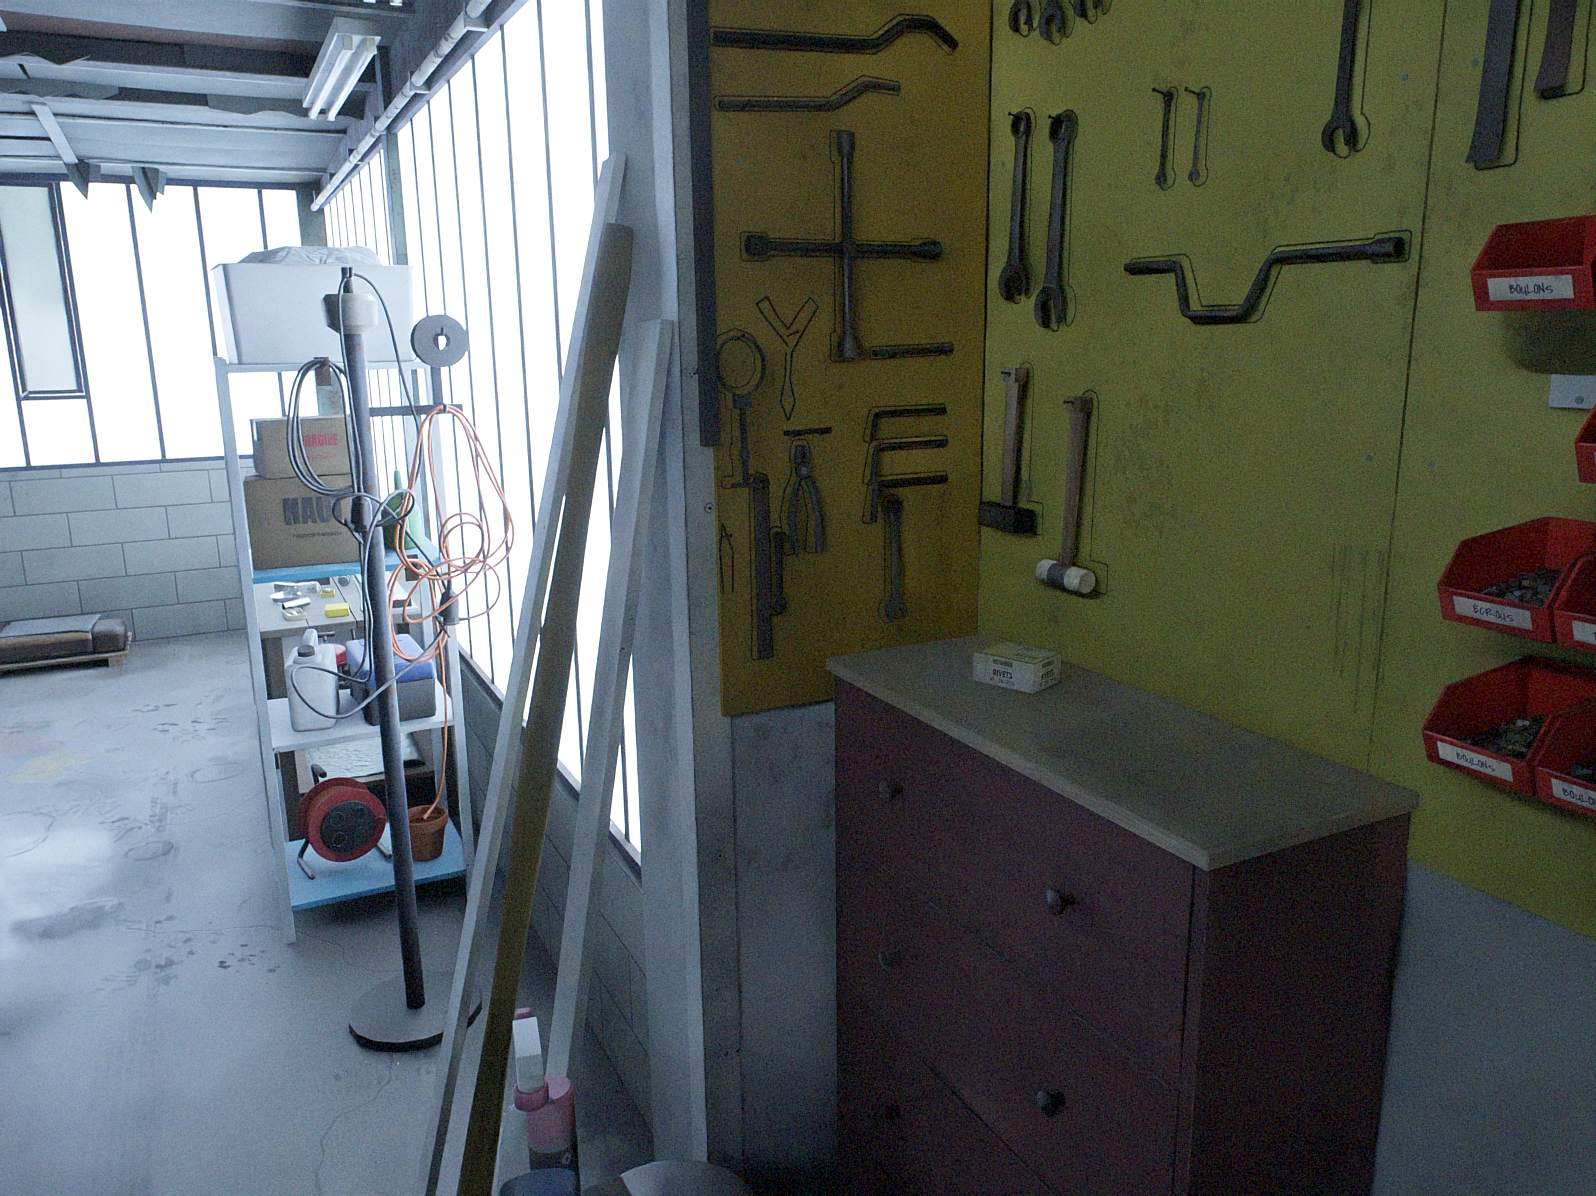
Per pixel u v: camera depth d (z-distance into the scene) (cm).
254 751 508.6
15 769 490.8
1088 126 172.9
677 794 202.4
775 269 181.4
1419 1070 142.5
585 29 230.4
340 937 350.5
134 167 615.1
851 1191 210.7
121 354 668.1
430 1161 208.7
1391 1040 145.6
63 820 438.2
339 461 339.6
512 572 347.0
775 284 181.9
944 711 166.1
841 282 187.0
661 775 209.2
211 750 510.5
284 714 363.1
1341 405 139.6
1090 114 172.2
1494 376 122.7
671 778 204.4
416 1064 289.1
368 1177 250.5
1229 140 150.1
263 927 357.0
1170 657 169.9
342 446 339.5
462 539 409.0
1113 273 171.6
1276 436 148.7
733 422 183.1
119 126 528.5
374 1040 294.1
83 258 651.1
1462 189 123.6
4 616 662.8
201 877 390.6
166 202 664.0
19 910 369.5
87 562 676.3
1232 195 150.7
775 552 190.0
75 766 493.4
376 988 317.5
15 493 653.9
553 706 195.0
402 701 353.5
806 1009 214.3
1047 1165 154.5
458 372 386.5
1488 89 118.1
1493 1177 135.2
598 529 263.1
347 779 375.4
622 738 261.6
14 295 640.7
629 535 184.5
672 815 206.1
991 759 155.7
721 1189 181.2
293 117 503.6
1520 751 113.1
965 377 201.3
